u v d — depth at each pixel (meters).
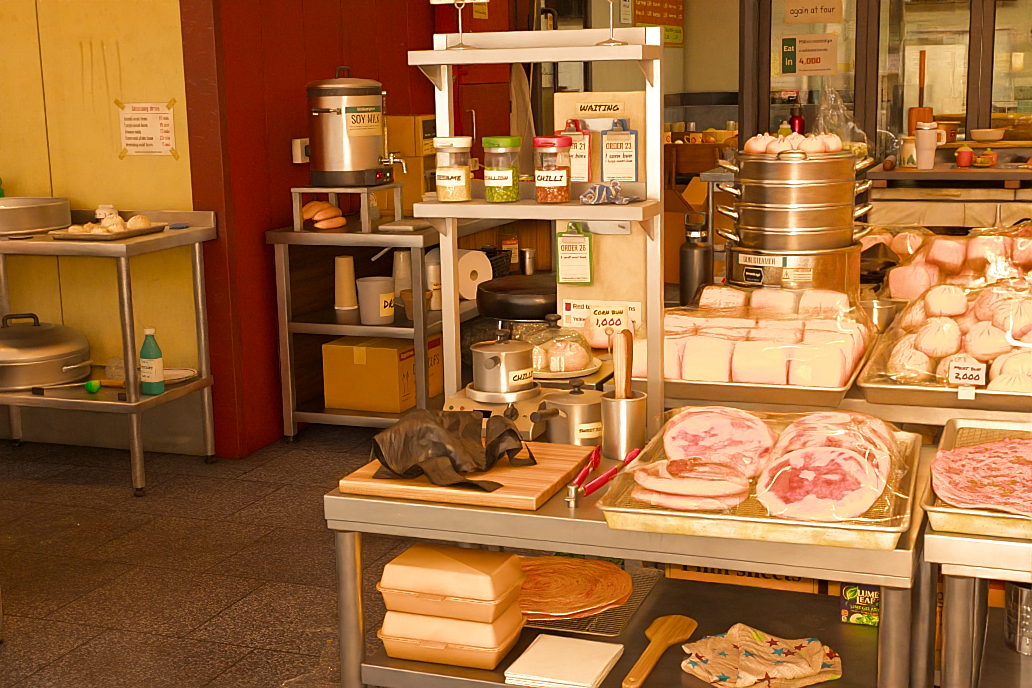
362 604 2.293
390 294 4.907
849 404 2.541
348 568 2.269
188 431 4.955
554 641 2.328
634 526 2.030
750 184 3.163
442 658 2.277
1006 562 1.921
